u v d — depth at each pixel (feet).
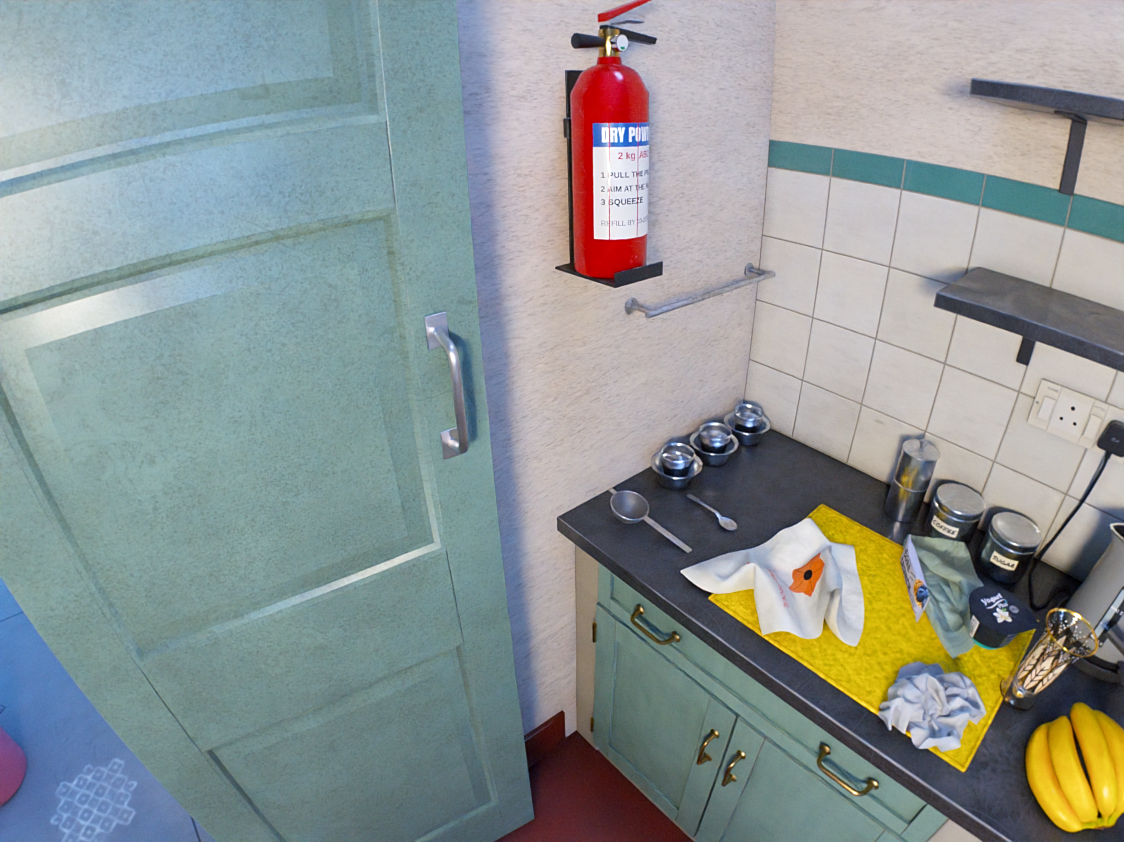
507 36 2.356
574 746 5.048
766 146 3.756
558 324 3.193
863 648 2.708
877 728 2.322
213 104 1.501
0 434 1.472
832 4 3.019
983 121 2.633
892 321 3.507
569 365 3.360
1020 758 2.047
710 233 3.712
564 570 4.072
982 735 2.175
